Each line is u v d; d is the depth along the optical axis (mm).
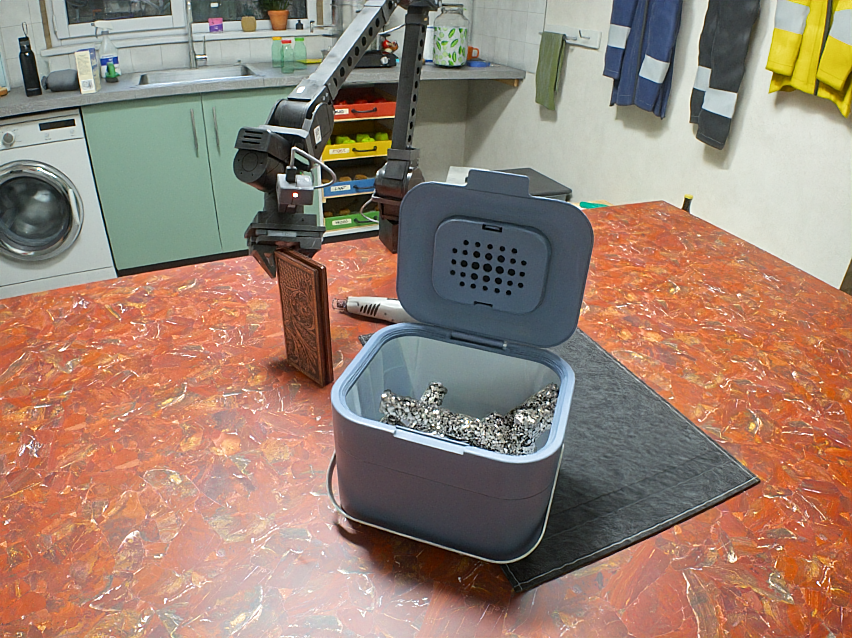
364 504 582
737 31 1576
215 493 635
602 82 2302
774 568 564
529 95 2804
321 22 2863
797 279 1202
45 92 2148
